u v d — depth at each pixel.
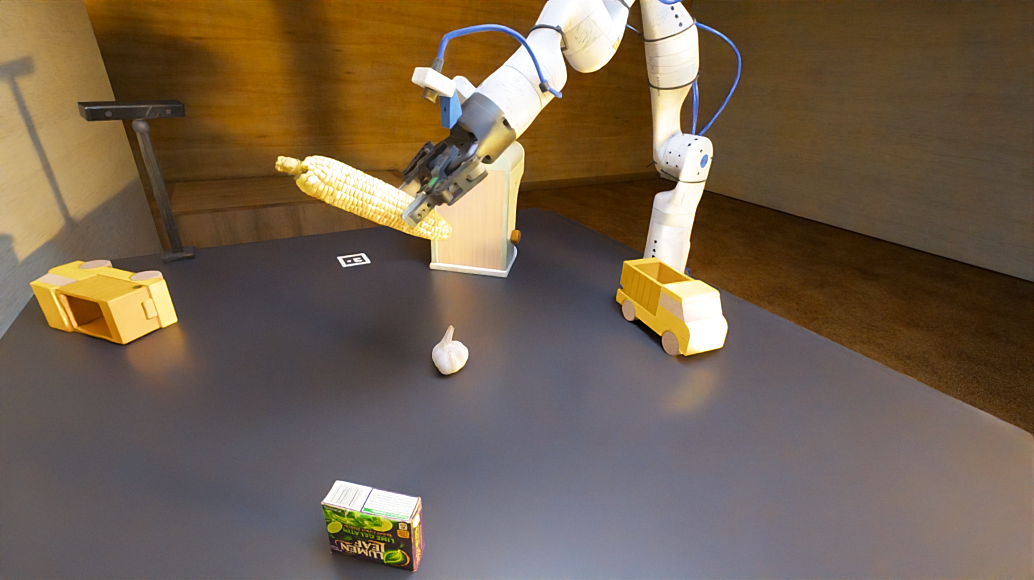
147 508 0.466
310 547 0.438
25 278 0.999
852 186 3.971
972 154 3.284
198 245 2.647
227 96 3.152
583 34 0.545
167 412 0.590
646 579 0.427
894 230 3.770
